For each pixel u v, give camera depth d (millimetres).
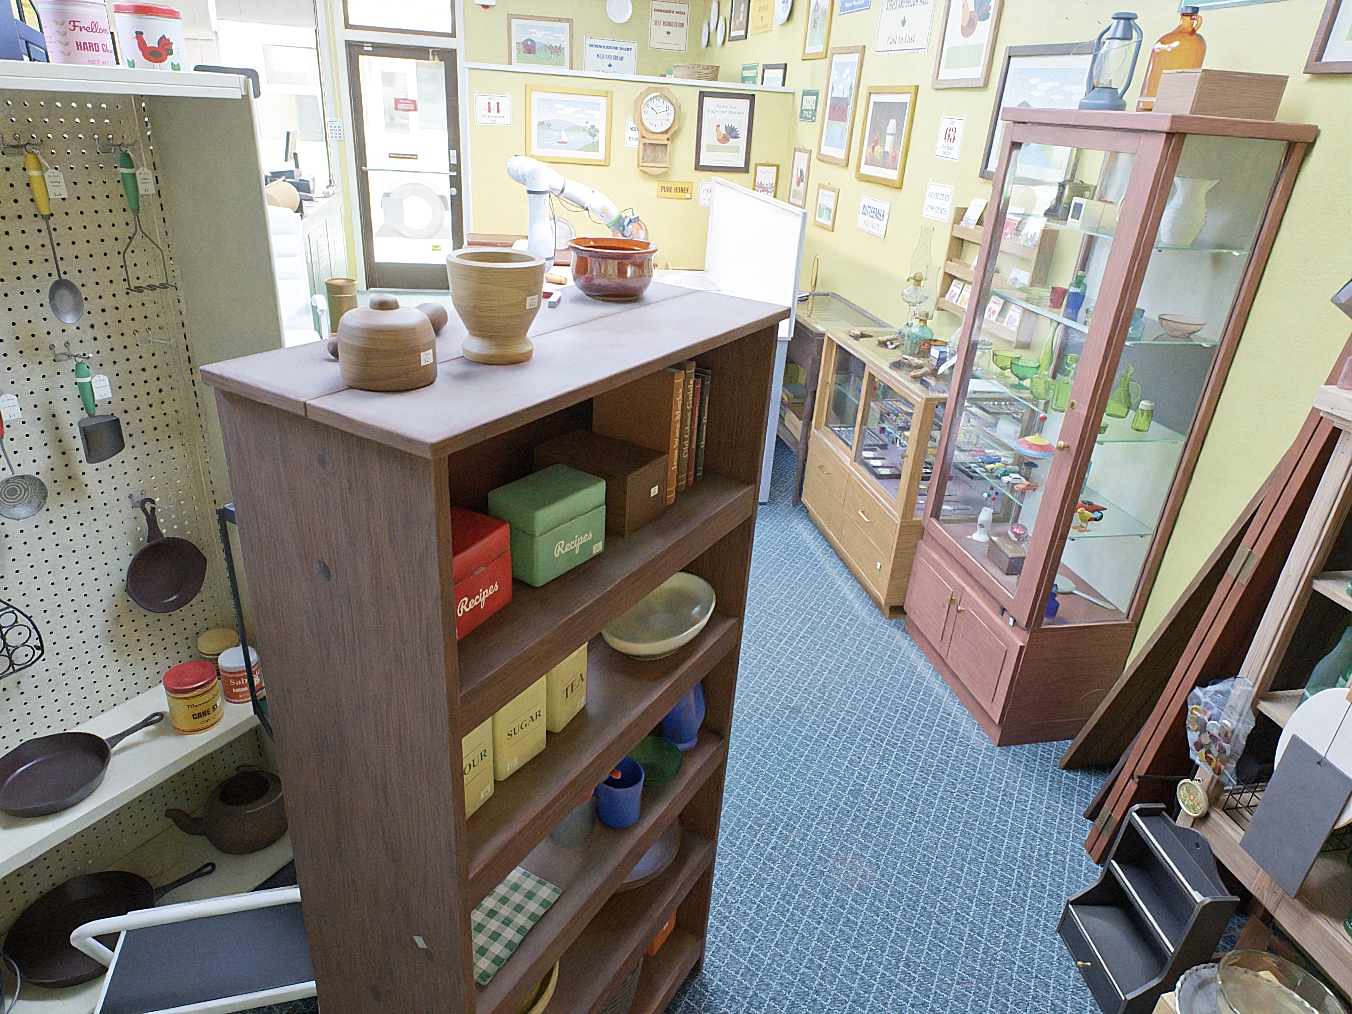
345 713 1001
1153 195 2072
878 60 4350
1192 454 2437
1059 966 2085
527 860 1400
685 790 1587
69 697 1788
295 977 1456
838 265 4912
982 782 2648
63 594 1720
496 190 5437
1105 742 2662
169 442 1823
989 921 2189
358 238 7944
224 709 1901
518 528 1093
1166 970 1858
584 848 1430
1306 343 2122
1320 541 1670
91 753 1740
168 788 2054
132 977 1437
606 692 1360
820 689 3018
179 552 1888
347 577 905
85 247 1584
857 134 4616
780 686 3018
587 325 1159
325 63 7301
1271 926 2233
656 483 1293
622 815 1459
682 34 7761
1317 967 2126
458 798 954
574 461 1254
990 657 2778
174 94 1367
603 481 1165
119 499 1813
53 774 1687
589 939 1593
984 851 2398
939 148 3793
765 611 3459
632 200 5628
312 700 1031
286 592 978
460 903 1018
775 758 2683
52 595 1703
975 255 3540
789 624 3384
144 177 1569
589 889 1357
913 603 3278
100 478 1721
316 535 908
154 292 1712
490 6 7374
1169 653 2376
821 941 2104
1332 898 1745
